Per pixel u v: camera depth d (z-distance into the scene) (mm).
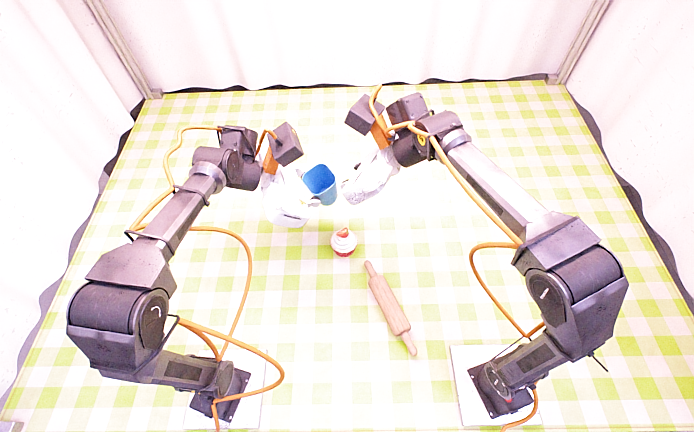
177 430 702
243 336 800
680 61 820
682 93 812
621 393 710
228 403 695
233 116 1213
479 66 1241
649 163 928
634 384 719
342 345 781
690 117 809
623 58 1007
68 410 729
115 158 2023
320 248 917
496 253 892
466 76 1270
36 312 833
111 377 417
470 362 740
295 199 692
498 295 831
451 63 1224
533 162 1052
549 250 396
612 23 1020
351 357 767
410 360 759
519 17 1095
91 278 397
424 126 522
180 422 710
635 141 947
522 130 1127
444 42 1177
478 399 702
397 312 776
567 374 733
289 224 681
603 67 1071
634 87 971
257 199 1013
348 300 838
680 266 844
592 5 1043
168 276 420
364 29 1109
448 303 825
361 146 1114
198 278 883
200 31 1122
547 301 401
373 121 604
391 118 615
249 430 698
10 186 790
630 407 697
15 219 786
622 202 963
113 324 373
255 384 732
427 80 1446
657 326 780
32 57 848
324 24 1114
